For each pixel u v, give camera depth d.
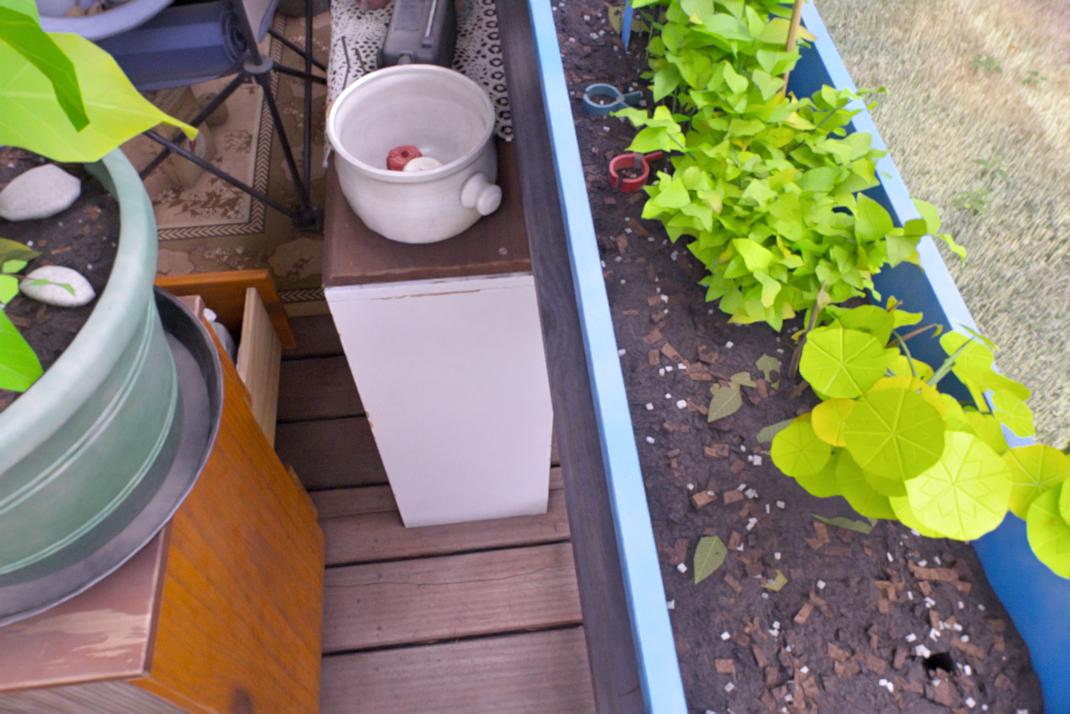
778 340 0.479
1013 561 0.390
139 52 1.434
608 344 0.424
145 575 0.670
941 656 0.384
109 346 0.506
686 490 0.425
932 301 0.448
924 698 0.369
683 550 0.406
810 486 0.369
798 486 0.425
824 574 0.401
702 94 0.502
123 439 0.604
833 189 0.488
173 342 0.796
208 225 1.754
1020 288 2.783
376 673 1.248
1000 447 0.355
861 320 0.348
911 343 0.466
